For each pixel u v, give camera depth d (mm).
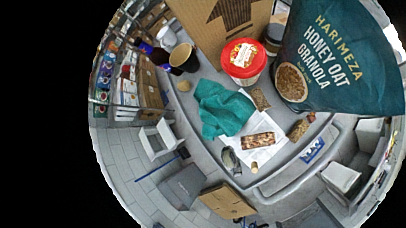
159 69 1251
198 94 301
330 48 80
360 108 76
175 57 241
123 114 413
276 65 214
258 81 307
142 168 471
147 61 937
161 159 826
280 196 199
